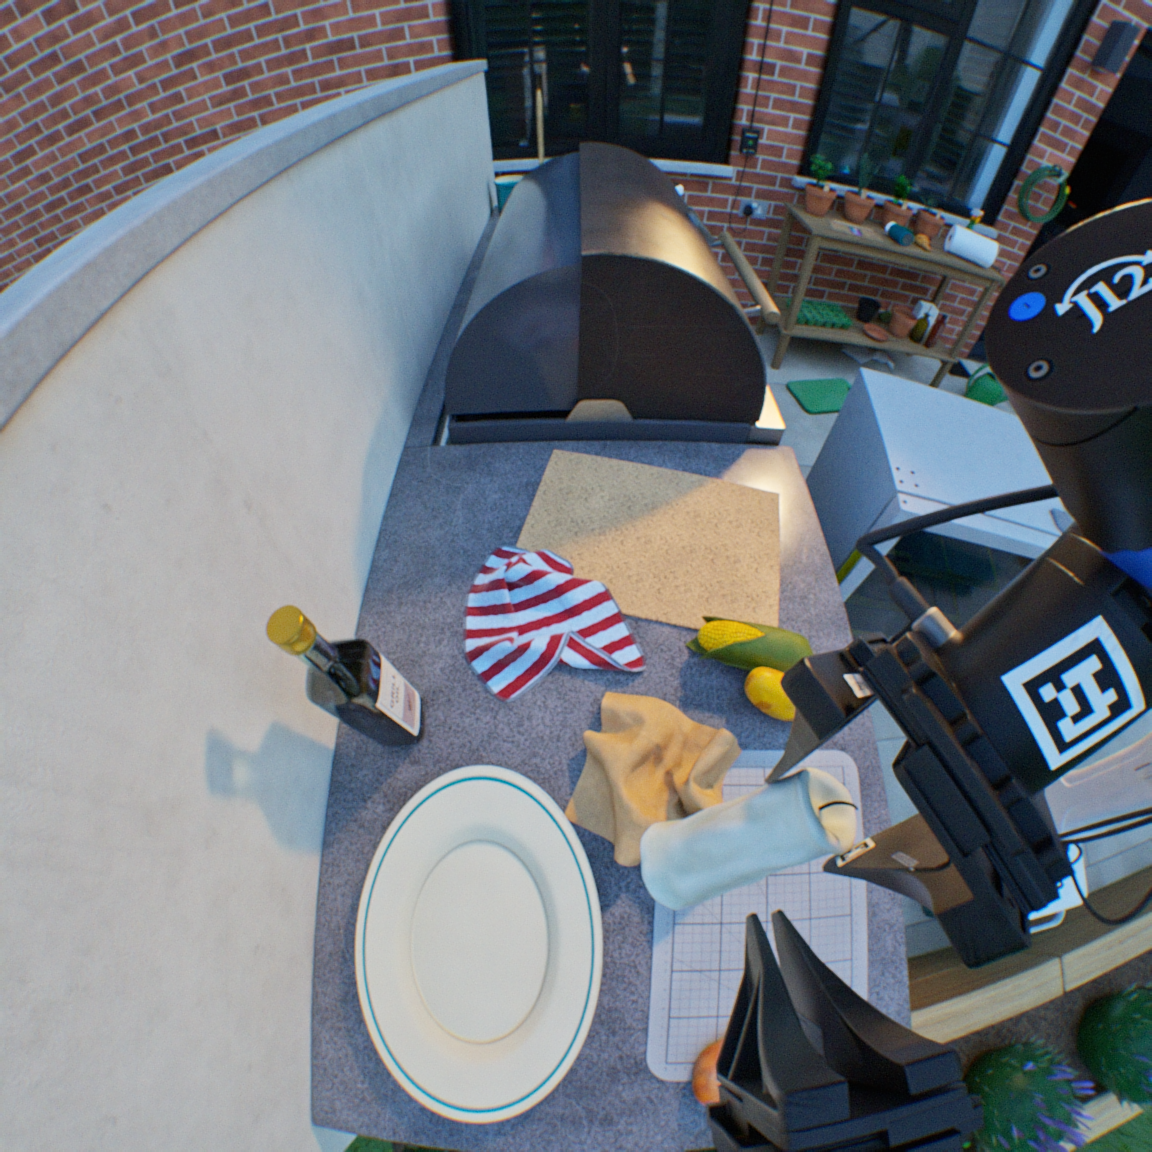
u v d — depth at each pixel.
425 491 0.709
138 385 0.235
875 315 2.287
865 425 0.936
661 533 0.664
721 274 0.618
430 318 0.858
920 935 1.089
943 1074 0.085
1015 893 0.082
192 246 0.254
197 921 0.264
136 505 0.247
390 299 0.654
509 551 0.650
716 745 0.450
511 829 0.467
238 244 0.304
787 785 0.205
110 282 0.185
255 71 1.189
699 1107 0.337
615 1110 0.338
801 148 1.630
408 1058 0.344
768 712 0.515
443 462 0.738
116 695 0.229
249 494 0.375
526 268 0.553
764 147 1.652
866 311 2.147
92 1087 0.135
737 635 0.535
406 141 0.607
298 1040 0.342
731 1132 0.129
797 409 2.163
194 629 0.308
